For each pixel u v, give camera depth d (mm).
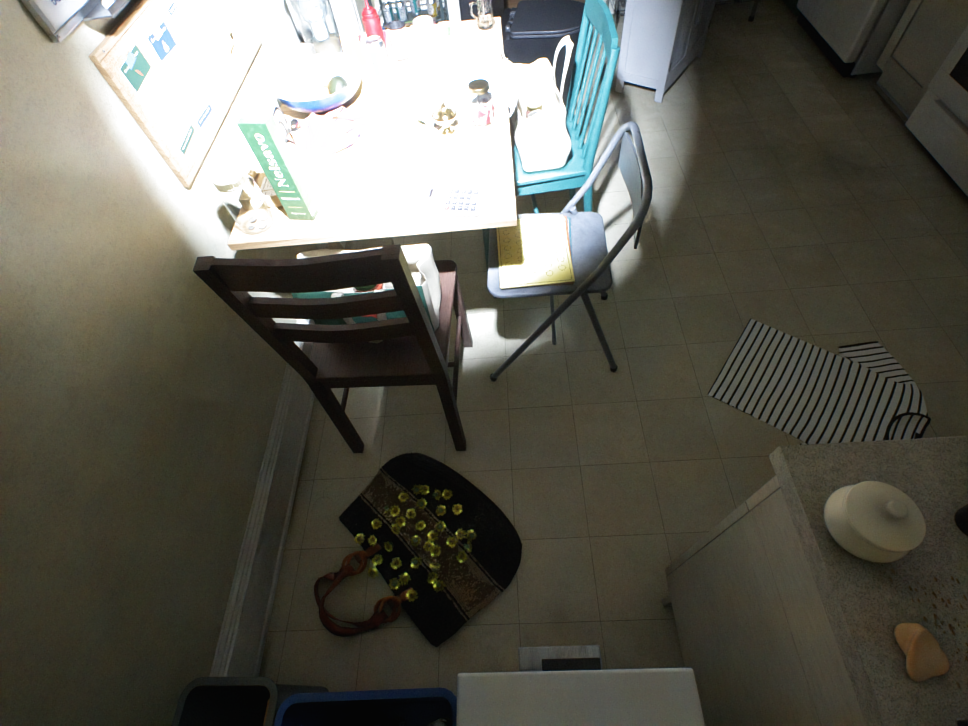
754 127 2521
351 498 1628
